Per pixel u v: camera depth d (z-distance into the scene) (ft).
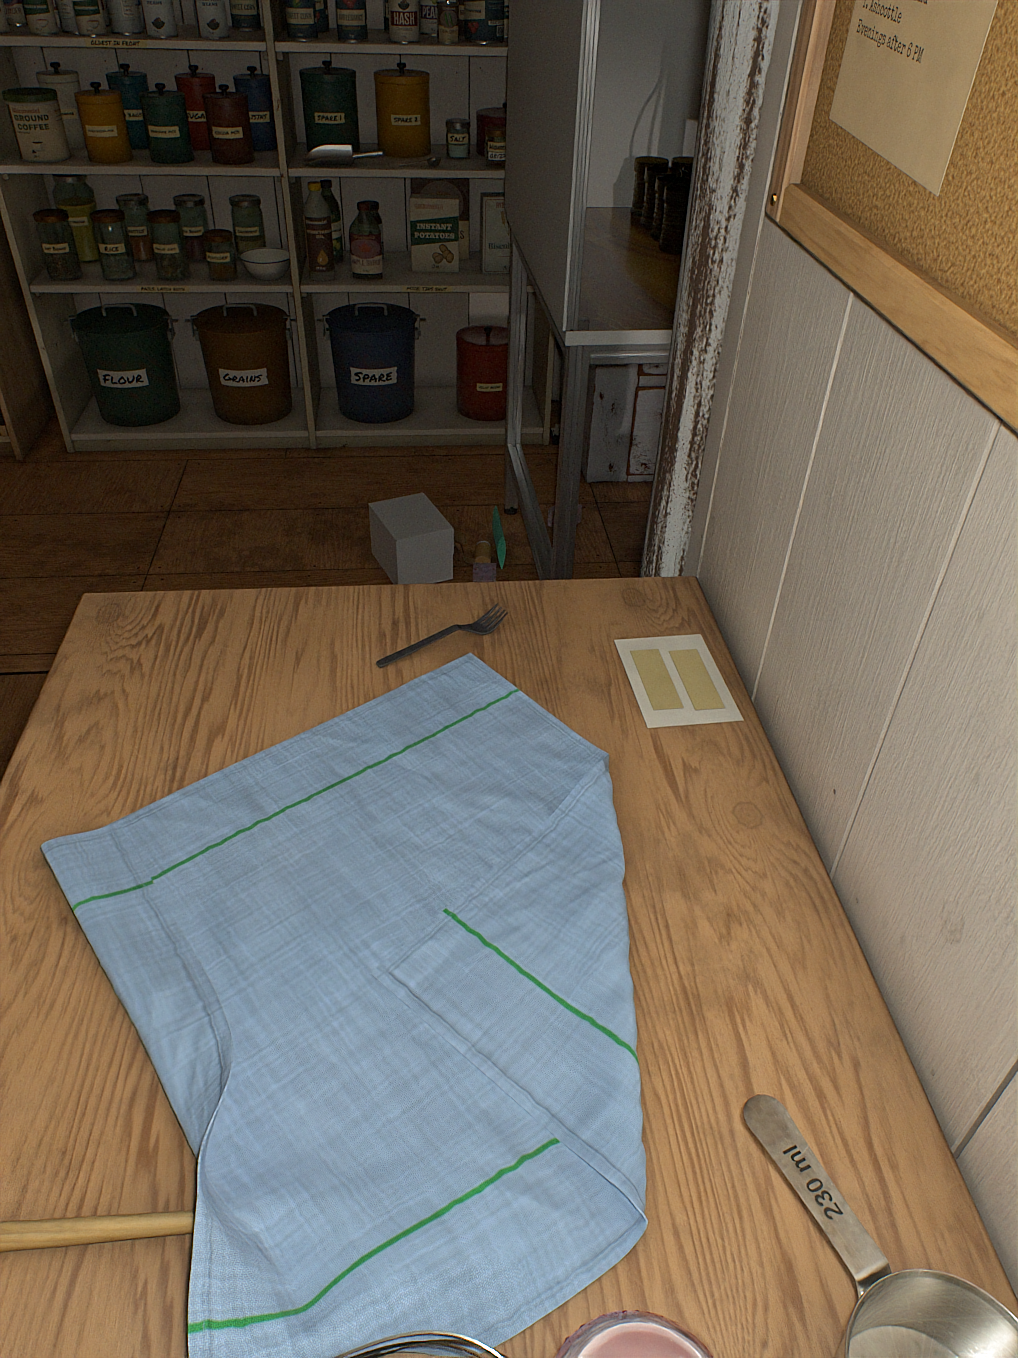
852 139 1.749
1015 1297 1.425
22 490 9.190
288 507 9.086
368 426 10.043
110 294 9.996
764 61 2.251
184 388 10.686
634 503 9.335
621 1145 1.551
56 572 8.124
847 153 1.770
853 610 1.912
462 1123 1.590
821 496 2.042
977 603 1.482
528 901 1.945
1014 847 1.412
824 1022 1.763
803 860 2.060
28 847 2.027
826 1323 1.389
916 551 1.663
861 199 1.723
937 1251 1.468
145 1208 1.483
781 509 2.264
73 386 9.864
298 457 9.883
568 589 2.838
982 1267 1.452
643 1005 1.779
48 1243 1.417
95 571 8.153
